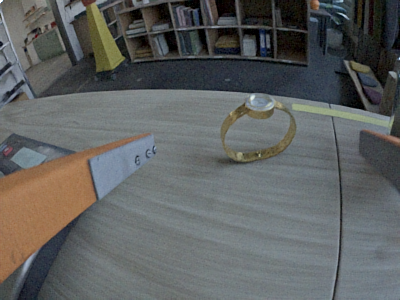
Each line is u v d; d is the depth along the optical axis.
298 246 0.138
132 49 2.640
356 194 0.152
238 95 0.271
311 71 1.989
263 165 0.194
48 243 0.141
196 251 0.152
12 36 4.429
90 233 0.173
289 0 1.842
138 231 0.170
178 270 0.143
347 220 0.140
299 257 0.133
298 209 0.158
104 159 0.067
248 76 2.045
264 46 2.067
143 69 2.580
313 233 0.142
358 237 0.127
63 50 4.831
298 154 0.194
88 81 2.766
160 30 2.281
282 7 1.941
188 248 0.154
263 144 0.210
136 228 0.172
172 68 2.431
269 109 0.153
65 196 0.051
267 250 0.142
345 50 2.339
